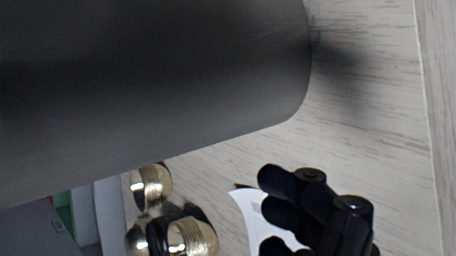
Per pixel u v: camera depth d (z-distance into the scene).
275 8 0.468
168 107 0.413
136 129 0.405
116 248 1.092
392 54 0.398
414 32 0.377
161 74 0.404
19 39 0.357
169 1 0.423
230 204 0.666
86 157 0.395
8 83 0.347
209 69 0.426
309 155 0.506
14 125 0.351
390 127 0.408
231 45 0.437
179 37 0.415
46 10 0.376
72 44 0.373
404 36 0.386
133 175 0.861
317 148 0.494
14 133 0.352
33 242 1.463
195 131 0.444
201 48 0.423
